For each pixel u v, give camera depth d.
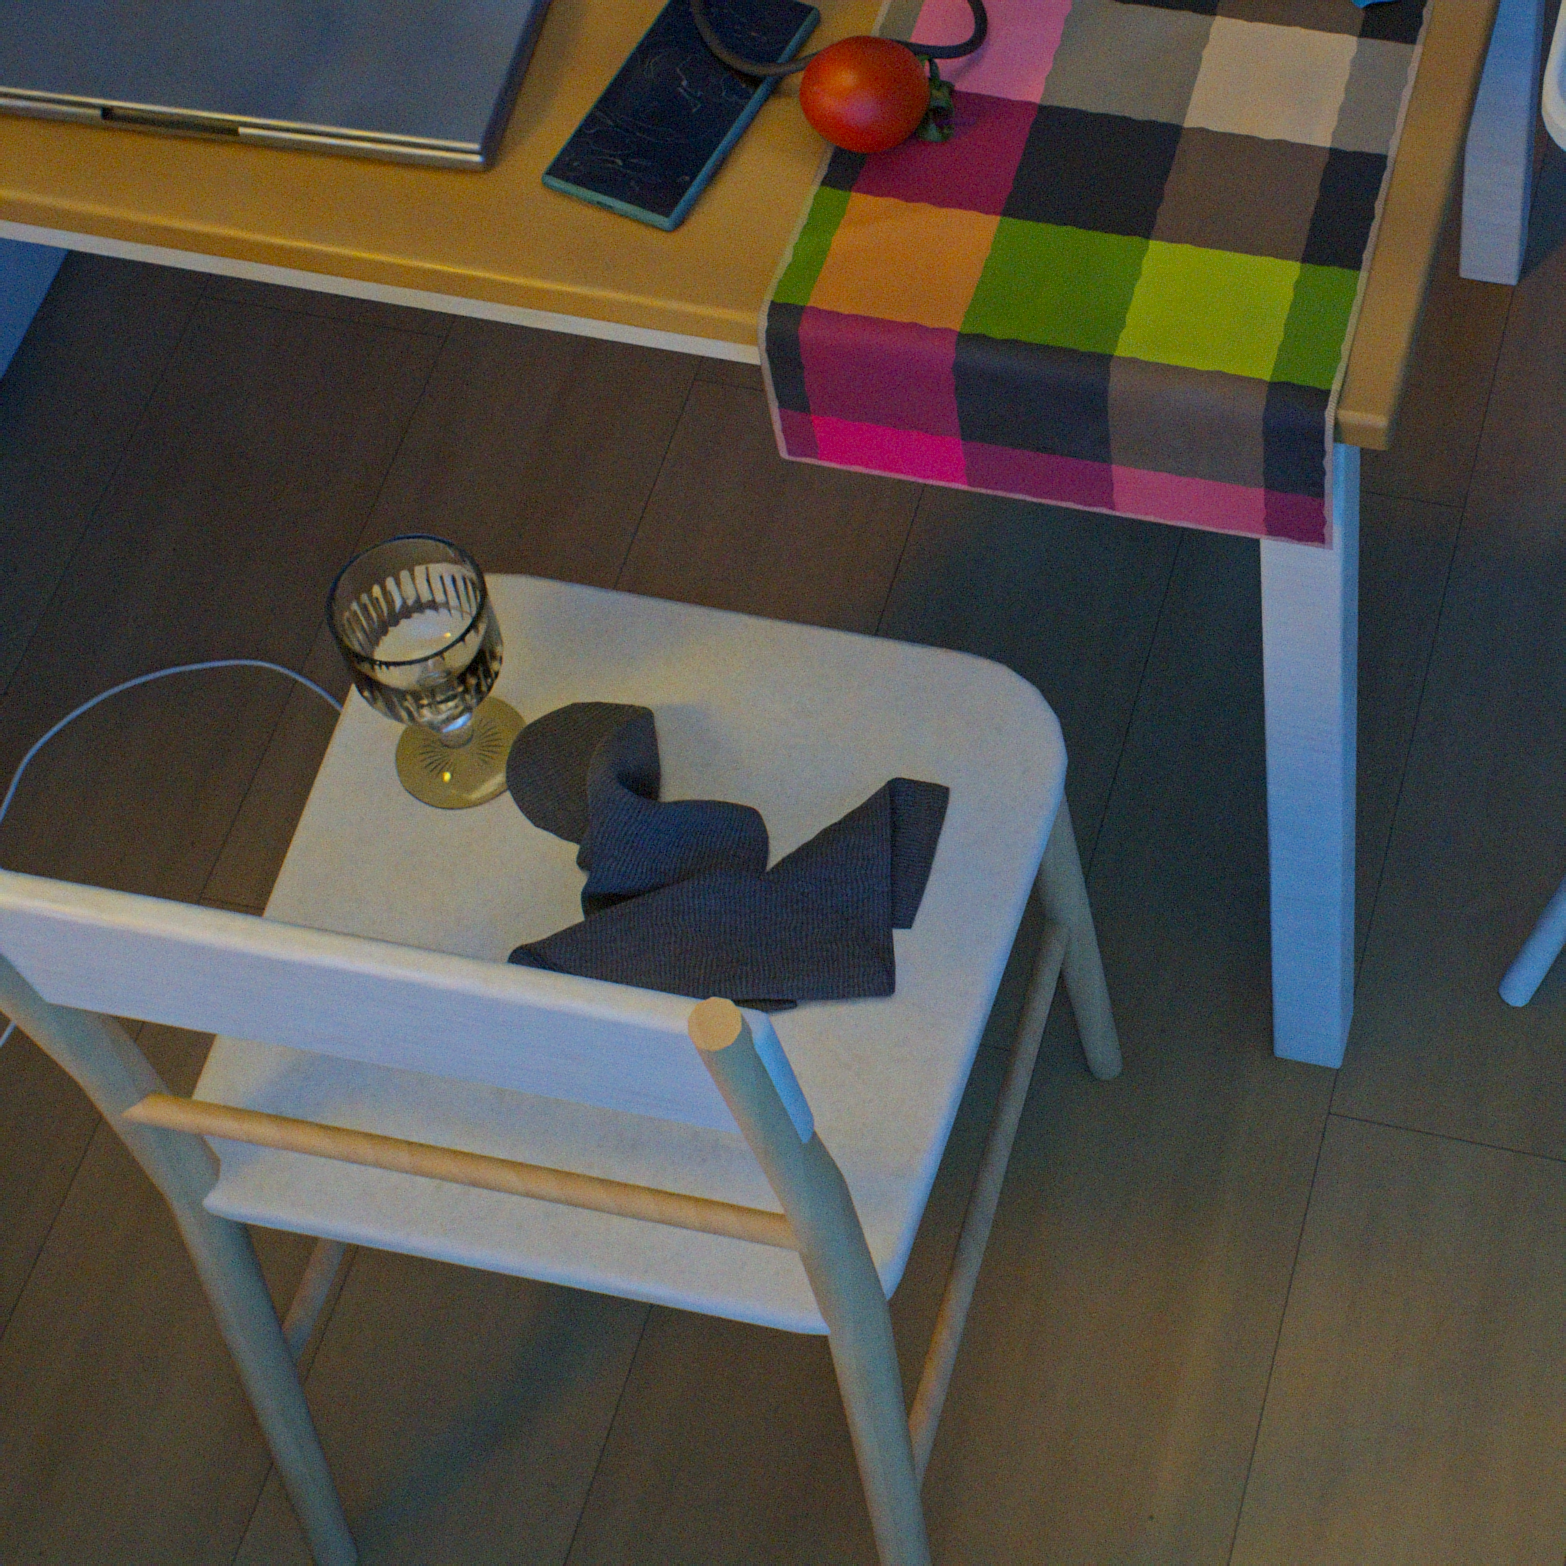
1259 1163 2.296
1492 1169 2.287
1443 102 1.816
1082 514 2.586
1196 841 2.430
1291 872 2.134
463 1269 2.279
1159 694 2.497
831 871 1.891
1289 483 1.752
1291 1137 2.305
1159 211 1.782
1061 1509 2.176
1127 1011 2.360
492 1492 2.197
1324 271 1.757
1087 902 2.145
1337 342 1.732
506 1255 1.796
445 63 1.825
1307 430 1.715
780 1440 2.207
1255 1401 2.208
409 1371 2.243
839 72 1.753
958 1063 1.844
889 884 1.890
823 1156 1.593
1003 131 1.816
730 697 1.974
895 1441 1.860
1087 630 2.529
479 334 2.701
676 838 1.890
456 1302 2.266
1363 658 2.507
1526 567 2.545
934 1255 2.270
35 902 1.498
